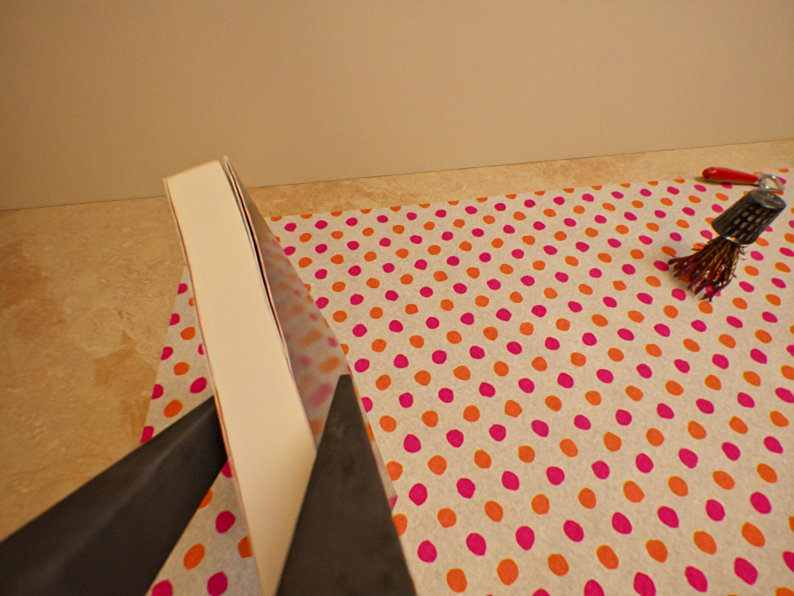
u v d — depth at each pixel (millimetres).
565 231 543
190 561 333
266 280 106
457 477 368
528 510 352
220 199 120
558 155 628
